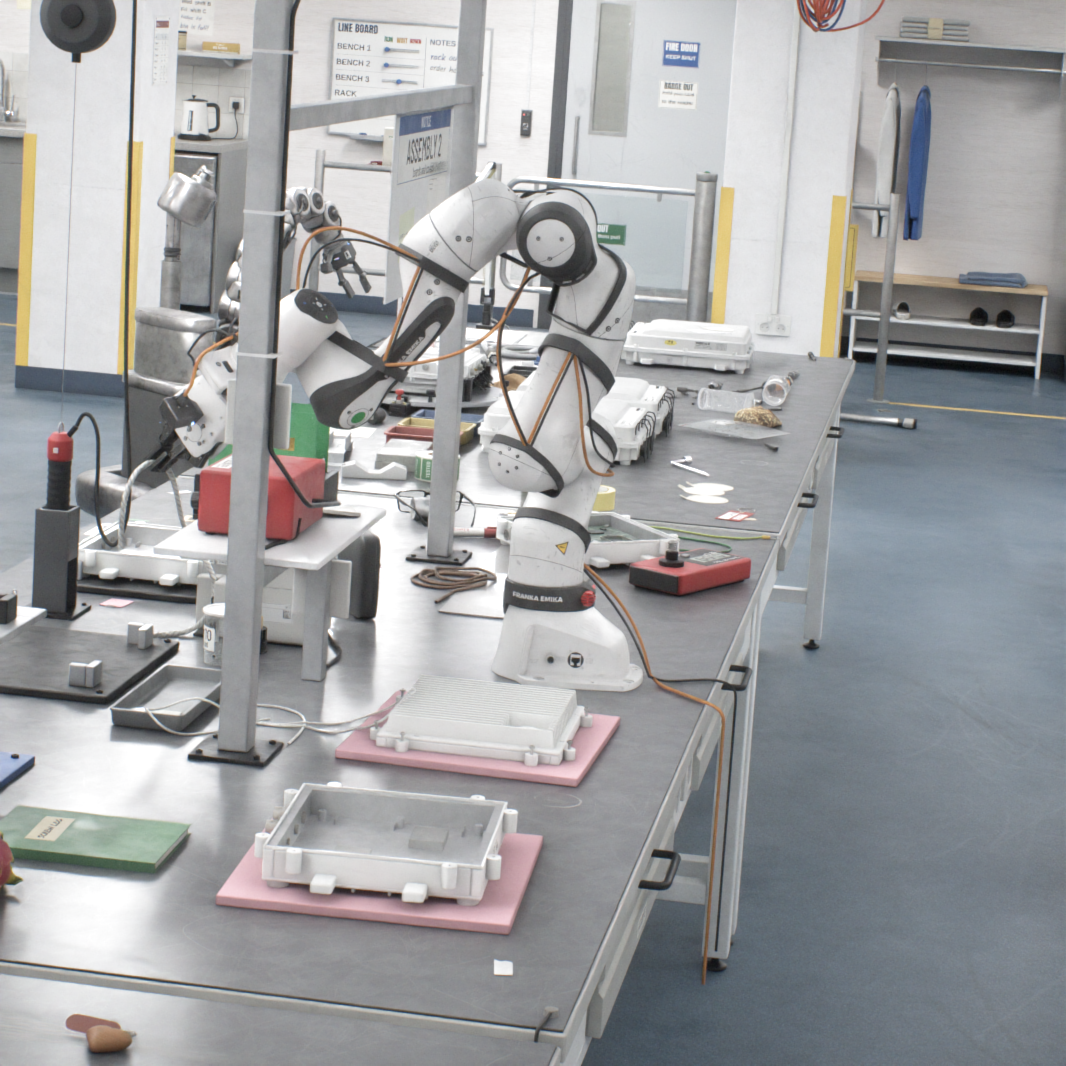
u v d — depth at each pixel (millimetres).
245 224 3394
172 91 11897
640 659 4144
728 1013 5029
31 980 2684
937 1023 5048
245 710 3480
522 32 14776
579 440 3923
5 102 15307
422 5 14848
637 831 3291
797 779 6579
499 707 3618
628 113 14731
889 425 12302
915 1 14404
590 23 14700
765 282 11123
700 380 7218
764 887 5759
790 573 8958
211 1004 2653
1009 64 14367
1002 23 14344
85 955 2761
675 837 6061
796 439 6343
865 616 8396
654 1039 4880
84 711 3655
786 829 6174
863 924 5568
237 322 6734
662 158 14733
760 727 7029
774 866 5904
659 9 14627
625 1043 4852
